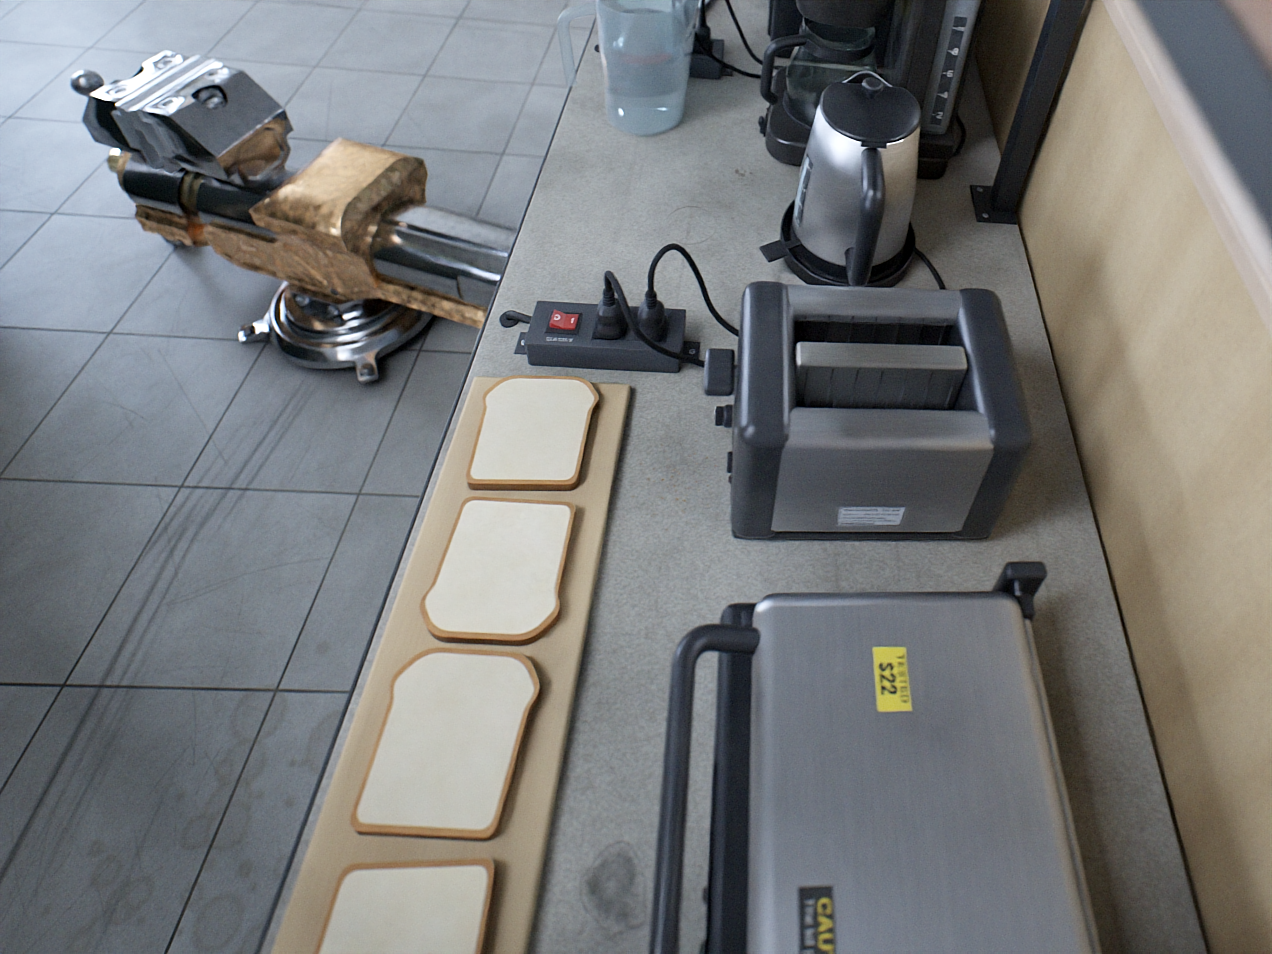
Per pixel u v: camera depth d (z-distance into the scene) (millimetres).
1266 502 590
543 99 2636
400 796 597
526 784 621
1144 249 800
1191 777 655
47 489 1595
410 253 1668
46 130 2295
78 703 1353
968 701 609
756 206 1124
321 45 2715
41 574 1486
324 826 590
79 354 1810
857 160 923
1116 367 840
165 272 1993
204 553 1542
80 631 1428
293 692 1398
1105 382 862
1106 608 779
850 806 555
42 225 2055
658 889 508
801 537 783
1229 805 605
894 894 524
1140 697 743
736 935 546
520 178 2363
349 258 1692
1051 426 919
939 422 702
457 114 2537
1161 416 744
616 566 758
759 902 517
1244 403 624
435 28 2855
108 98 1646
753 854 537
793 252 1046
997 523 829
